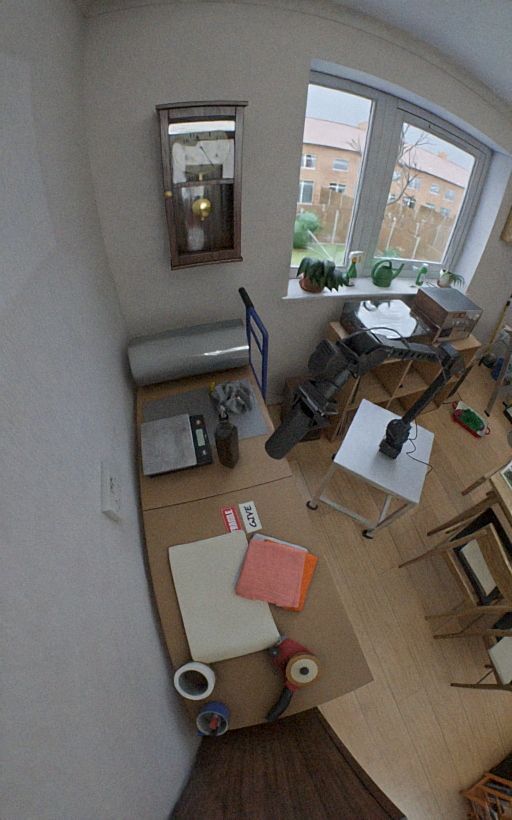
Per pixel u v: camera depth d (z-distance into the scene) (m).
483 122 0.740
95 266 0.799
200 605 0.647
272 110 0.698
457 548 1.013
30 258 0.374
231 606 0.657
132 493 0.856
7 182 0.239
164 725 0.319
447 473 1.775
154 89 0.512
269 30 0.401
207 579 0.704
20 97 0.156
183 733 0.356
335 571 1.352
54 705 0.130
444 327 1.459
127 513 0.750
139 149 0.681
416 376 1.868
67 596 0.307
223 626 0.610
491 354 2.583
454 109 0.702
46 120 0.284
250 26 0.376
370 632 1.111
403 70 0.557
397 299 1.683
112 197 0.783
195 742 0.367
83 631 0.297
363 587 1.287
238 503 0.874
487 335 2.441
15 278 0.328
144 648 0.474
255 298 1.386
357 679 0.509
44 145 0.319
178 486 0.894
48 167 0.370
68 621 0.275
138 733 0.228
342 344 0.586
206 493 0.888
